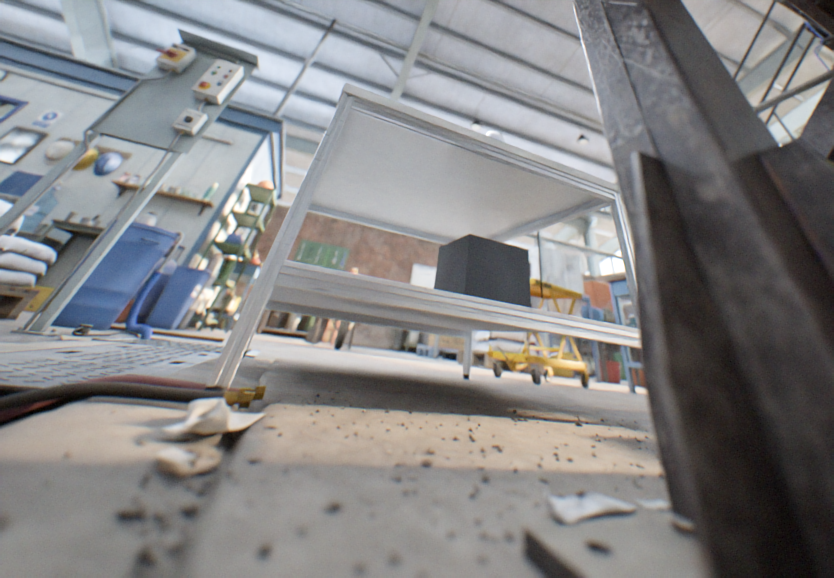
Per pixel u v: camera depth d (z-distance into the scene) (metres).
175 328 3.190
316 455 0.375
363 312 1.605
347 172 1.517
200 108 1.929
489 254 1.326
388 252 8.077
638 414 1.198
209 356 1.293
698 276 0.260
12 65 4.335
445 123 1.139
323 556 0.205
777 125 9.520
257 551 0.202
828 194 0.255
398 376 1.449
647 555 0.223
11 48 4.394
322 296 1.164
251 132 5.119
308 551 0.208
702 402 0.198
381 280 0.774
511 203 1.609
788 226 0.255
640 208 0.287
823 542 0.170
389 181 1.549
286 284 0.685
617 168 0.389
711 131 0.302
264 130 5.222
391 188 1.616
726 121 0.325
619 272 9.362
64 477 0.271
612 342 0.972
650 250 0.256
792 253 0.235
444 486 0.336
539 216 1.711
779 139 9.327
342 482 0.314
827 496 0.174
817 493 0.177
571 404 1.238
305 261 7.221
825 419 0.183
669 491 0.281
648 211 0.281
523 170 1.236
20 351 0.835
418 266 8.166
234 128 5.051
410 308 0.771
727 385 0.213
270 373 1.011
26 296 1.833
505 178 1.393
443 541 0.239
